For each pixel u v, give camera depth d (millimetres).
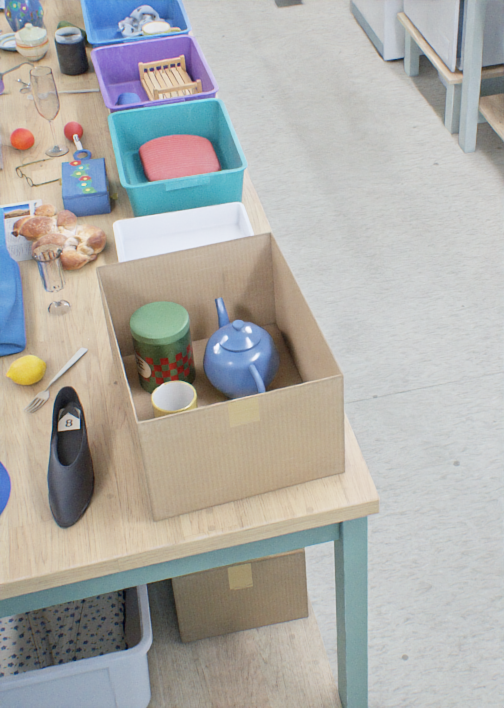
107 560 1710
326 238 3869
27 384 2019
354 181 4161
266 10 5448
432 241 3828
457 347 3375
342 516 1786
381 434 3092
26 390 2023
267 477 1778
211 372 1927
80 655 2250
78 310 2206
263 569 2258
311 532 1875
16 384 2038
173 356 1935
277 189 4138
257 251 2026
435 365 3313
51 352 2106
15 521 1777
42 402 1996
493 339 3398
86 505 1786
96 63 2846
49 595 1806
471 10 3955
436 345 3386
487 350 3358
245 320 2116
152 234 2399
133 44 2932
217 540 1746
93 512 1784
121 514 1778
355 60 4973
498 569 2712
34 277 2301
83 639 2279
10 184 2599
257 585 2285
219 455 1715
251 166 4278
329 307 3557
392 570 2721
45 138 2768
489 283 3624
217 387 1936
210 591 2263
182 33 2979
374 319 3499
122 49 2931
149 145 2623
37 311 2209
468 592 2662
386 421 3132
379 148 4348
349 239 3858
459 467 2982
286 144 4403
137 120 2649
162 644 2351
